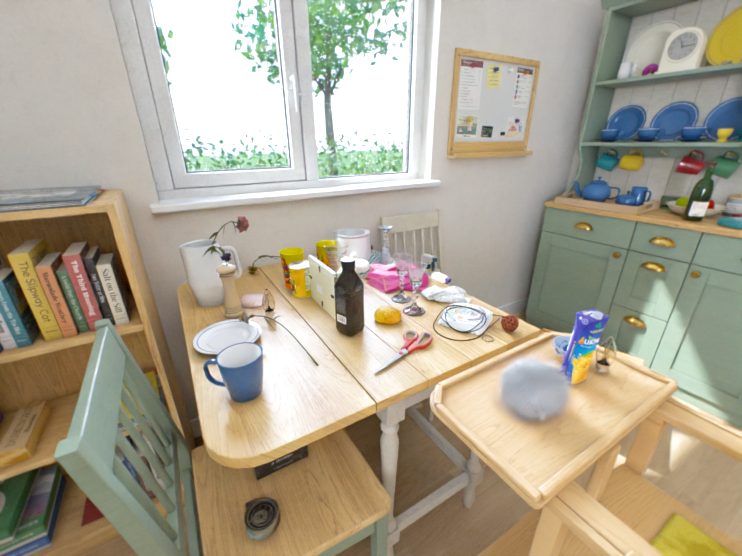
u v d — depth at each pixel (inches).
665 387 26.29
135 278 34.95
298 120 54.12
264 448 21.93
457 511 46.64
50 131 37.38
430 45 59.67
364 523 28.67
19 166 37.05
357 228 57.09
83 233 40.82
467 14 59.20
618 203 68.62
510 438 22.54
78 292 33.84
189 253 38.05
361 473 32.83
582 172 81.92
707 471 51.83
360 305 33.43
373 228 63.98
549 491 18.68
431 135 64.10
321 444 36.01
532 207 87.46
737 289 55.30
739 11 59.11
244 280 48.42
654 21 69.29
